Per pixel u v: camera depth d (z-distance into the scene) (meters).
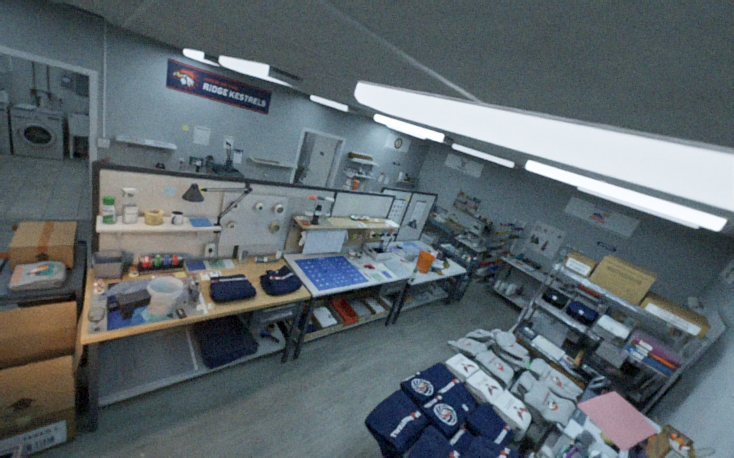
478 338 2.990
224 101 4.533
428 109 0.868
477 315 5.134
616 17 0.219
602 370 2.792
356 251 3.906
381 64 0.662
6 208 3.824
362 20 0.414
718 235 4.269
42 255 2.075
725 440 1.635
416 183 8.181
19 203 4.005
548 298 3.187
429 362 3.649
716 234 4.283
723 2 0.172
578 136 0.589
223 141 4.783
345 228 3.270
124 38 3.567
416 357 3.659
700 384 2.376
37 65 5.343
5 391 1.539
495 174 6.749
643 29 0.222
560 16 0.242
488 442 1.818
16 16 3.018
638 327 4.597
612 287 2.752
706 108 0.321
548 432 2.639
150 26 1.878
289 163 5.608
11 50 3.086
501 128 0.705
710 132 0.389
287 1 0.443
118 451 1.931
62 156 5.609
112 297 1.976
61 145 5.532
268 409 2.491
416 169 8.242
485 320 5.060
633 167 0.535
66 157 5.811
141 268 2.318
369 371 3.217
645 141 0.516
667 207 1.847
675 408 2.511
